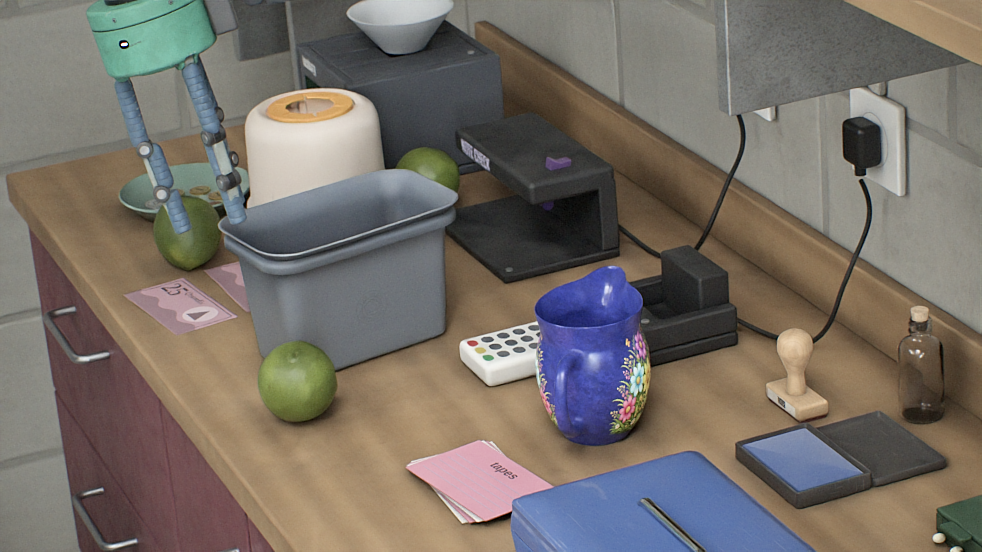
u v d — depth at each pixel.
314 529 2.161
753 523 1.942
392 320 2.456
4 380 3.803
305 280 2.384
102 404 2.853
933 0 1.695
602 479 2.026
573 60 2.975
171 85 3.757
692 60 2.679
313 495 2.218
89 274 2.716
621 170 2.861
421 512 2.174
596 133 2.904
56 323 3.005
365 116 2.706
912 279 2.349
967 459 2.186
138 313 2.610
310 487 2.232
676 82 2.727
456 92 2.861
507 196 2.830
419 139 2.862
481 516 2.140
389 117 2.839
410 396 2.384
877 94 2.320
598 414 2.231
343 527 2.161
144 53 2.193
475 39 3.195
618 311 2.285
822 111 2.443
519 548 2.018
